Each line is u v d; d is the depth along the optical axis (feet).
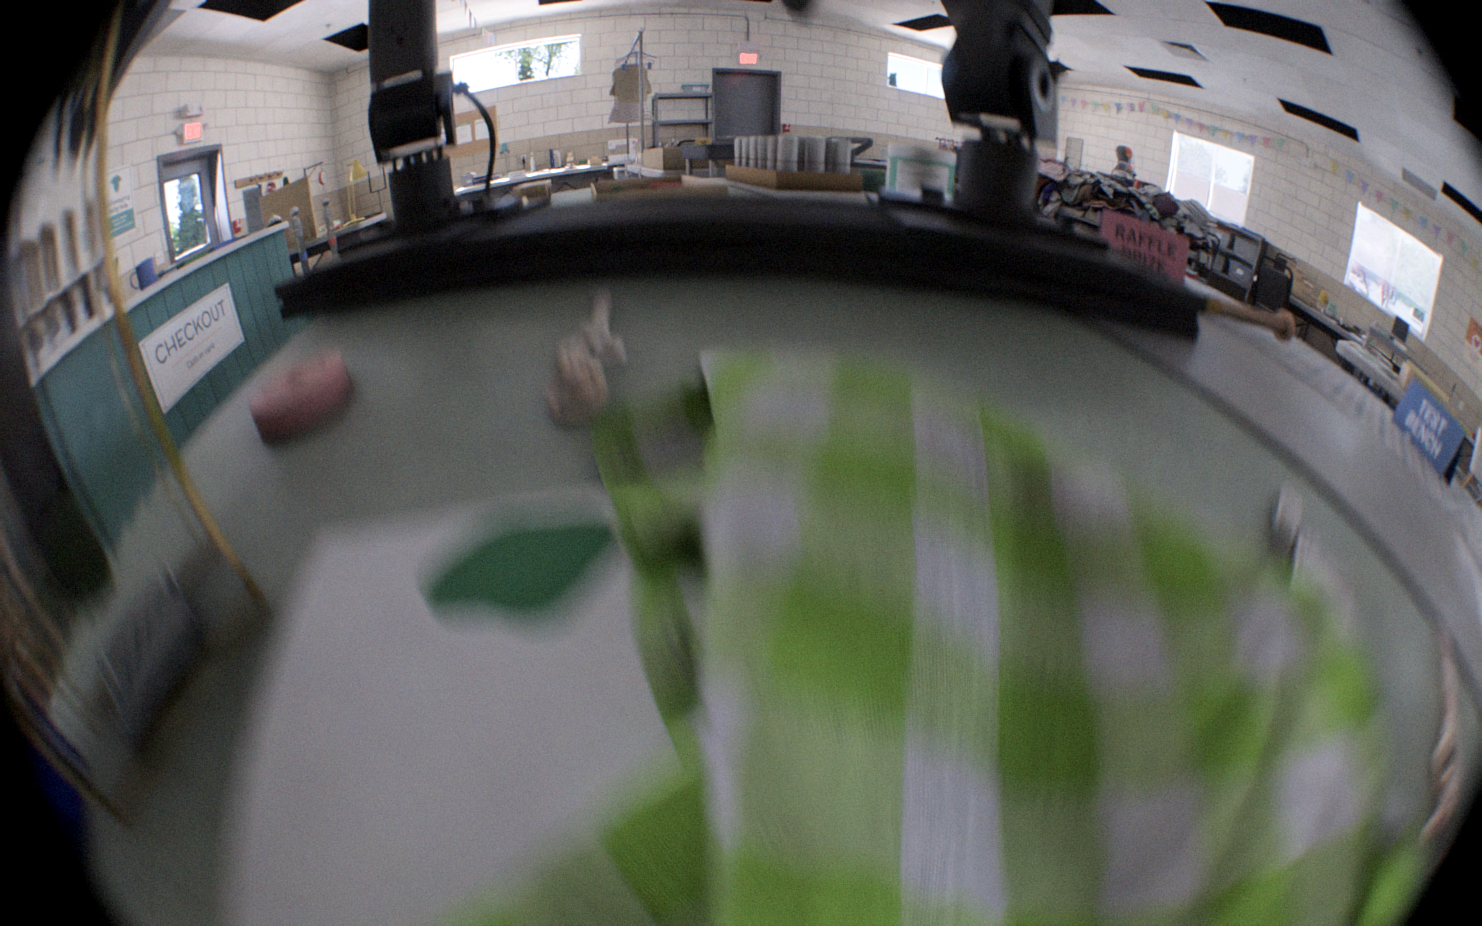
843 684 0.185
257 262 4.064
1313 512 0.394
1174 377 0.726
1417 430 0.611
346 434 0.516
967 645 0.220
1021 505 0.330
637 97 8.576
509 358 0.685
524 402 0.572
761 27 17.011
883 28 17.665
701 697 0.257
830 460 0.306
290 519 0.377
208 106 4.586
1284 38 3.355
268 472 0.443
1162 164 16.299
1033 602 0.263
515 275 1.043
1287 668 0.166
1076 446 0.511
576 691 0.263
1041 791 0.174
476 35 13.221
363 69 11.744
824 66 18.931
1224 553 0.251
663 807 0.182
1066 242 0.970
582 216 1.059
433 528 0.367
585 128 17.672
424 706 0.238
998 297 0.988
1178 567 0.258
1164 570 0.261
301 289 1.052
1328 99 4.010
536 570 0.339
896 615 0.216
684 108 18.535
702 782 0.194
